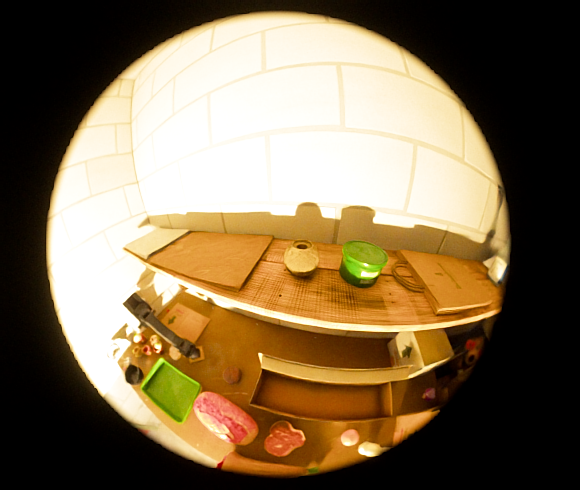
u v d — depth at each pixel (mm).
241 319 750
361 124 215
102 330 298
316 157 289
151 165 441
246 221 440
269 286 247
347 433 178
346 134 240
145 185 518
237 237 431
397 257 297
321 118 237
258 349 584
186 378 394
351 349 535
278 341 624
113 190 394
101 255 368
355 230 349
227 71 200
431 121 131
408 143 193
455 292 135
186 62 168
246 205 411
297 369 321
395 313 162
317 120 243
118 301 447
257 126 284
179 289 935
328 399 340
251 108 260
